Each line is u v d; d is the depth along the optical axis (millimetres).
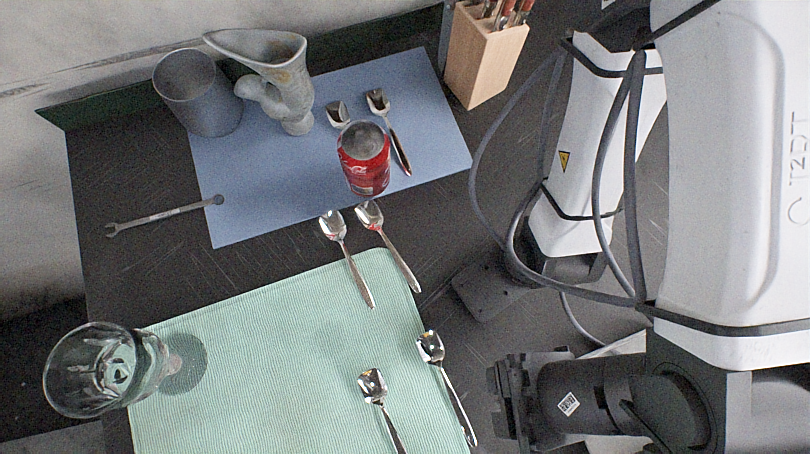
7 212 788
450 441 480
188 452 473
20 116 594
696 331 200
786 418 190
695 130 198
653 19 205
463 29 499
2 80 533
